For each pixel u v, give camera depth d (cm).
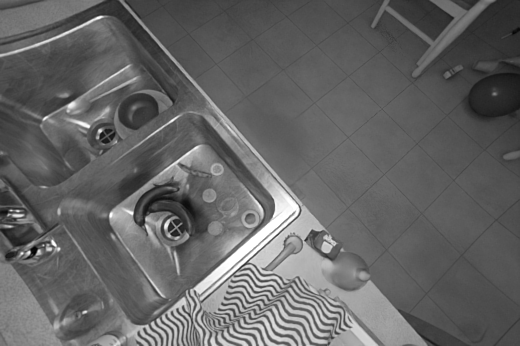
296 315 50.6
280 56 187.8
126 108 92.5
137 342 60.2
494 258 158.3
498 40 197.5
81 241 67.4
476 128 179.6
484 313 150.8
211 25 192.3
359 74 186.6
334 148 172.0
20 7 81.2
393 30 197.6
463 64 188.1
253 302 58.8
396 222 161.4
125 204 87.9
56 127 93.7
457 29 146.0
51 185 73.7
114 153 71.3
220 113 75.7
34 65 81.5
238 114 175.5
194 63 183.8
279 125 174.6
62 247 64.9
